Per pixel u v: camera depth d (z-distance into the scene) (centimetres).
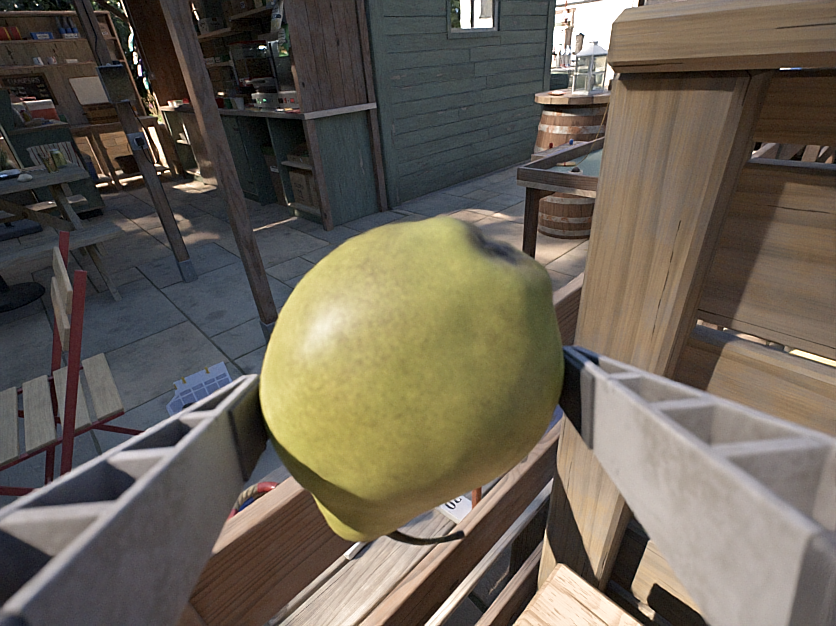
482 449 7.9
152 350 218.7
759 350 30.3
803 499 5.5
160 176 610.9
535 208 173.2
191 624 23.4
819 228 24.7
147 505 5.7
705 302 30.9
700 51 20.2
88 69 538.4
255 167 416.7
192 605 23.9
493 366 7.6
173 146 557.7
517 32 427.1
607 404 7.9
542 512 91.6
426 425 7.3
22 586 5.4
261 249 330.6
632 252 28.1
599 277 30.6
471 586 71.5
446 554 46.9
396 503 8.5
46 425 106.7
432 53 363.9
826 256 25.0
